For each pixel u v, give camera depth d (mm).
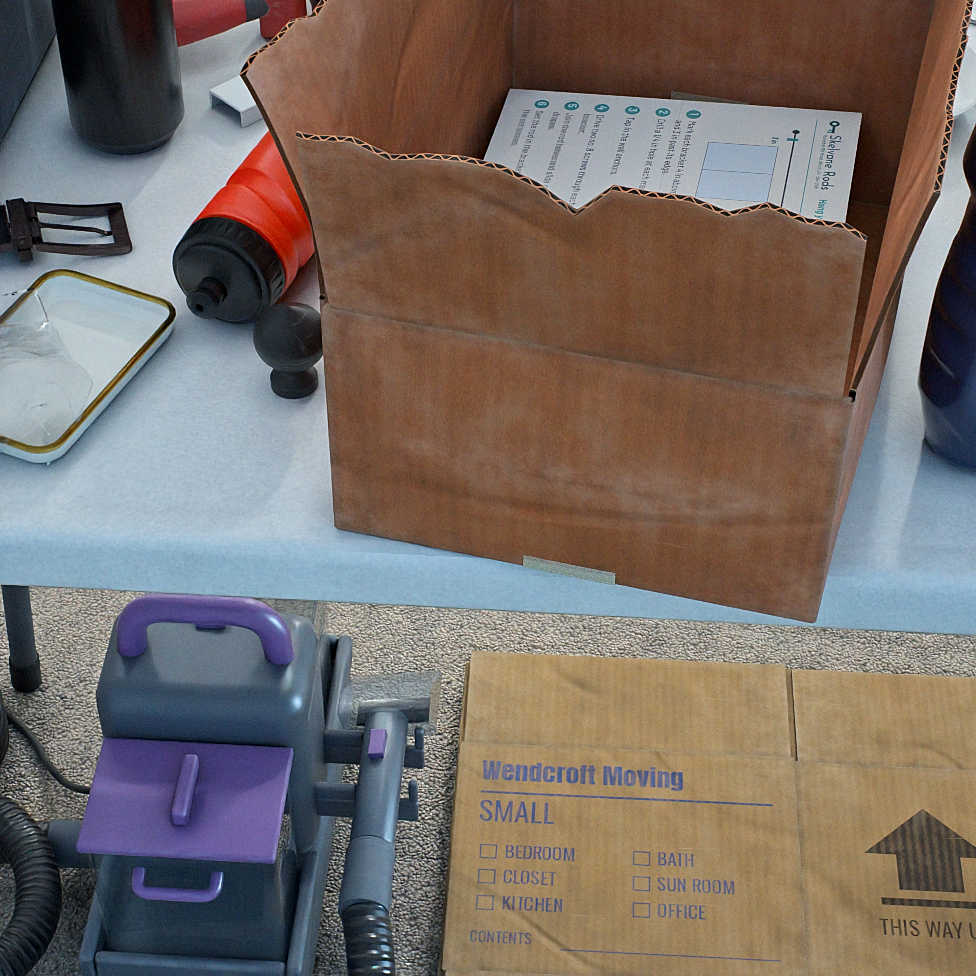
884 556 1069
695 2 1222
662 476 982
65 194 1290
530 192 862
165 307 1189
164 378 1166
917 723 1882
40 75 1386
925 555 1070
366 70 981
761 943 1712
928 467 1118
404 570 1075
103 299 1205
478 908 1735
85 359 1171
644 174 1203
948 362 1063
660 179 1199
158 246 1253
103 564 1087
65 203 1283
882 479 1111
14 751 1910
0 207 1249
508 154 1227
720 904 1739
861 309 1207
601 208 859
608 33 1254
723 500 983
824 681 1917
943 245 1259
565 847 1780
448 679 1976
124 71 1269
